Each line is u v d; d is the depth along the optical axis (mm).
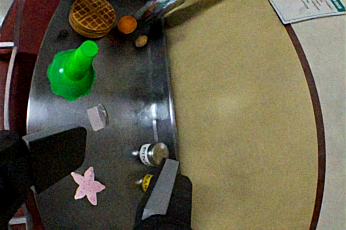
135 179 469
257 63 386
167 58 575
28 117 256
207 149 474
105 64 460
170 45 597
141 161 487
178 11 583
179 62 562
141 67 579
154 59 605
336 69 227
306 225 237
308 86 291
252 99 396
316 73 273
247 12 396
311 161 274
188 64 537
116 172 425
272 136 354
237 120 421
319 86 269
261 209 343
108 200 380
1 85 585
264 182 353
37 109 279
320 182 245
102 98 437
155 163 455
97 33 422
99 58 444
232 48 435
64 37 348
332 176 222
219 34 463
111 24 445
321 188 238
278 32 338
